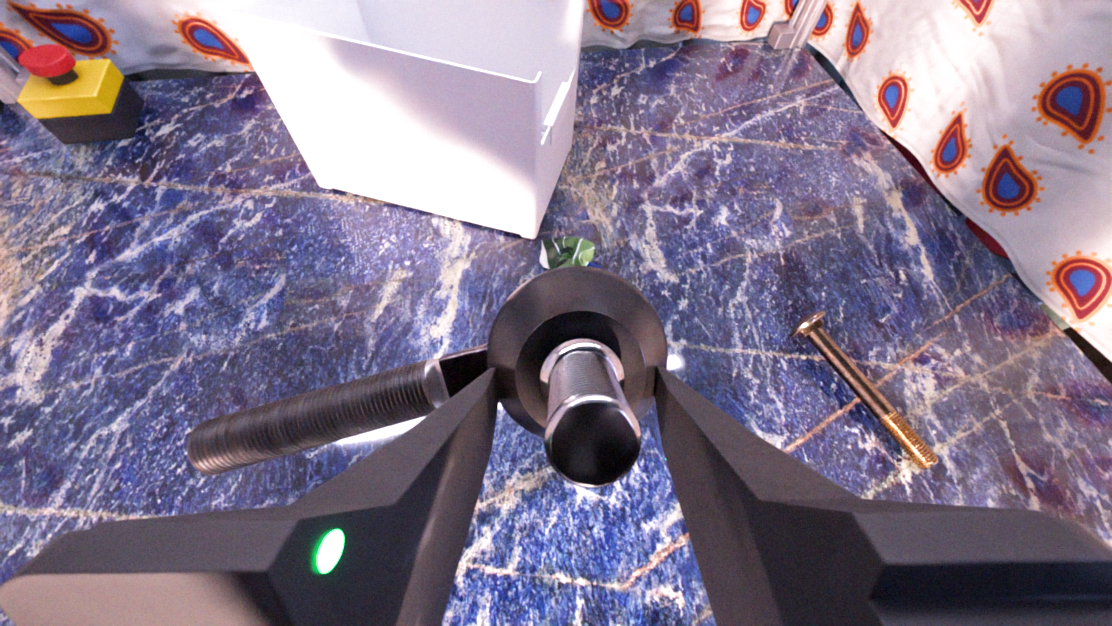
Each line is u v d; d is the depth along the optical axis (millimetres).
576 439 67
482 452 109
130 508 326
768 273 496
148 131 520
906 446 393
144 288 417
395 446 85
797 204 558
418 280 450
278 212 477
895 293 498
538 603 319
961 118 564
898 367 449
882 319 478
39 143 496
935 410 428
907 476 392
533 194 432
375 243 468
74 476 334
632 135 597
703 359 433
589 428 67
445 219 493
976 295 507
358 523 60
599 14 665
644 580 333
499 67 509
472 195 453
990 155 533
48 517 319
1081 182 471
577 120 603
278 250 453
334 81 376
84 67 487
